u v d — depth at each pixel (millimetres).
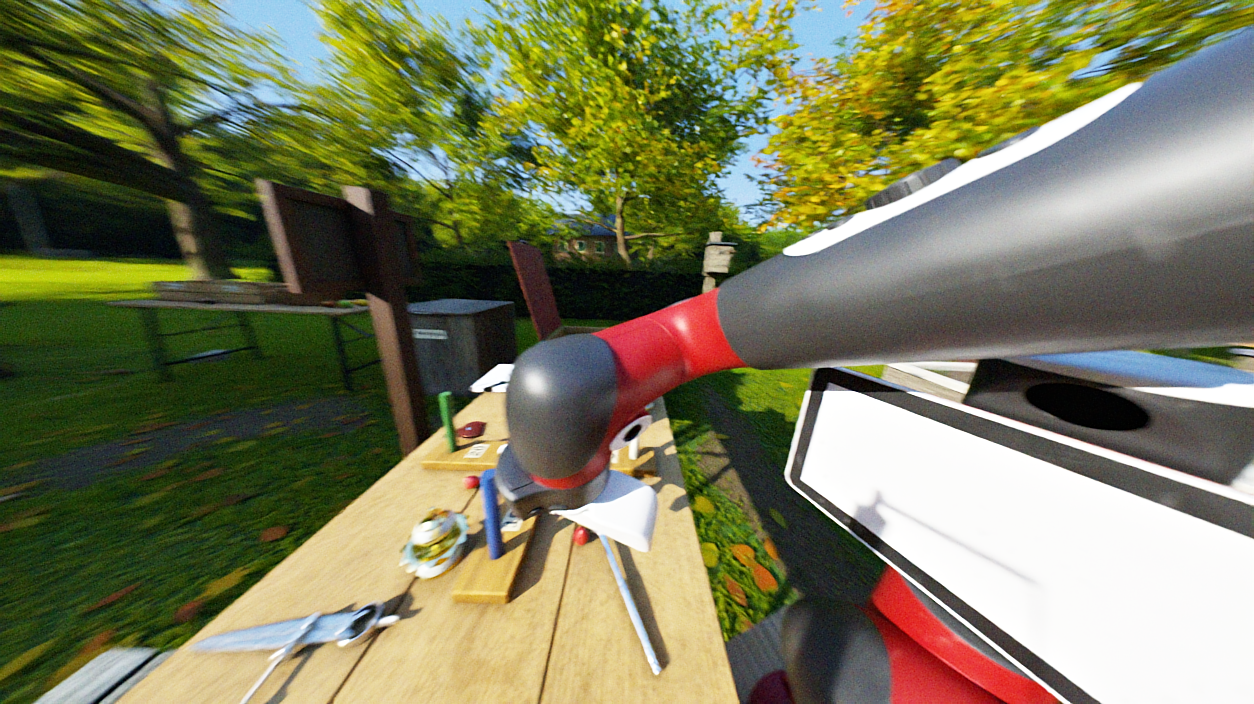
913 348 112
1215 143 58
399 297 890
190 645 269
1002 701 160
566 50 9834
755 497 1278
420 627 290
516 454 185
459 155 16935
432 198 44683
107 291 6203
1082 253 72
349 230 791
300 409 1841
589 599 321
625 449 562
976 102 7370
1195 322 67
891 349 118
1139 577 123
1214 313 65
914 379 1238
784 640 219
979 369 167
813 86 12711
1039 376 138
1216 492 108
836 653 181
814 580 939
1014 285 82
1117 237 67
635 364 192
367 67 15746
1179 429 112
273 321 4199
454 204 18125
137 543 963
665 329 227
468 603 312
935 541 184
